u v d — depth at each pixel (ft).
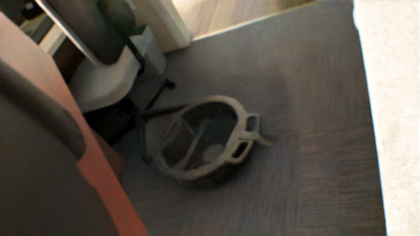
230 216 4.556
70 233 0.194
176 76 7.479
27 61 0.327
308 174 4.423
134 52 5.359
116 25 5.064
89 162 0.326
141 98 7.557
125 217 0.326
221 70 6.846
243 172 4.940
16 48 0.317
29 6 6.418
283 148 4.888
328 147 4.546
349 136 4.501
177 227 4.835
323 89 5.262
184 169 5.393
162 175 5.670
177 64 7.796
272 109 5.494
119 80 5.193
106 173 0.358
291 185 4.435
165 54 8.380
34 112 0.247
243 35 7.320
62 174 0.237
